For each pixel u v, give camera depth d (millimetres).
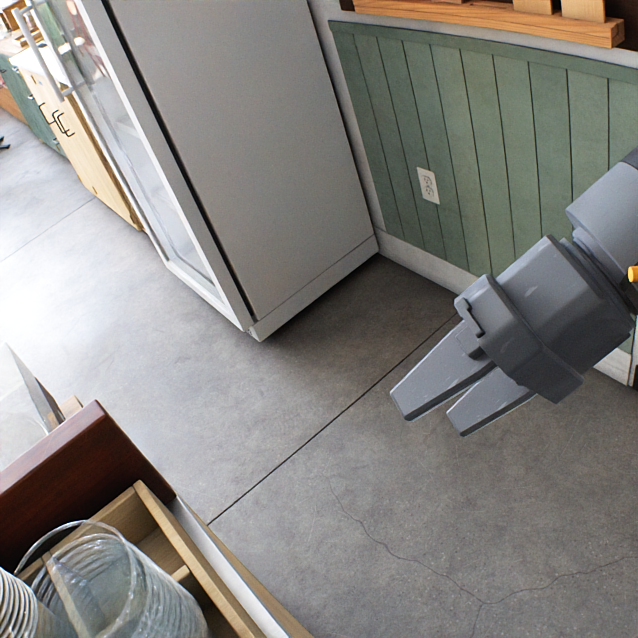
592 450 1475
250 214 1826
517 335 291
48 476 510
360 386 1854
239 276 1899
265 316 2039
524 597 1267
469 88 1383
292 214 1925
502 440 1579
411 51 1455
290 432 1803
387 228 2121
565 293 294
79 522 553
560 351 310
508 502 1448
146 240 2847
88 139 2456
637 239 278
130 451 557
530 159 1372
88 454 528
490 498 1471
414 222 1957
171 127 1549
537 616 1226
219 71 1561
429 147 1651
